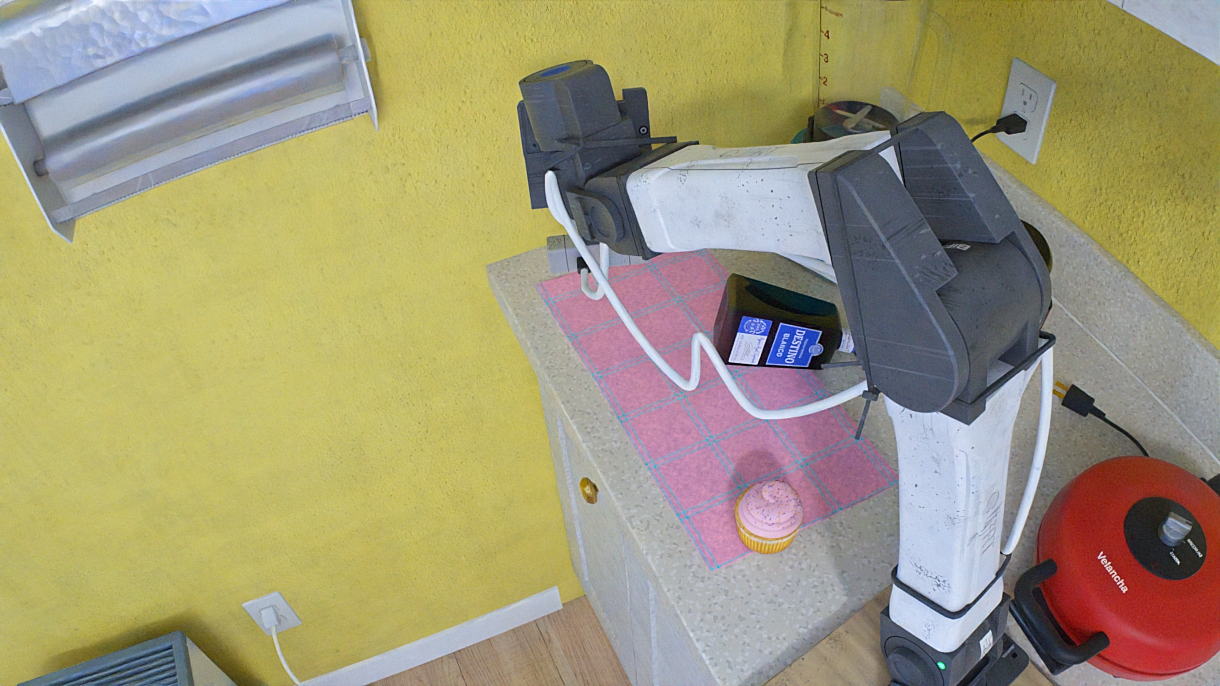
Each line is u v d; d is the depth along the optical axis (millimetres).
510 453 1307
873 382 404
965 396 371
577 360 919
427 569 1418
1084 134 833
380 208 925
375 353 1060
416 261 995
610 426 852
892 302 366
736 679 657
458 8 808
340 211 904
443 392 1158
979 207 377
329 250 930
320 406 1076
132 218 789
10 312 777
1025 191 940
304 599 1330
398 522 1301
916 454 434
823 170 362
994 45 911
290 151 829
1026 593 617
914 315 358
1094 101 800
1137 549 606
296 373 1023
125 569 1103
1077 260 890
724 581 722
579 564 1504
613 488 799
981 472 417
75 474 955
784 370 889
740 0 941
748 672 660
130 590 1135
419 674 1594
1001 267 375
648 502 785
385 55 808
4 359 806
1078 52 794
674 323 948
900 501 470
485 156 941
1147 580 587
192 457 1031
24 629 1082
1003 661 619
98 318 840
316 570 1293
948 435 394
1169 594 575
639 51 934
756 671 660
